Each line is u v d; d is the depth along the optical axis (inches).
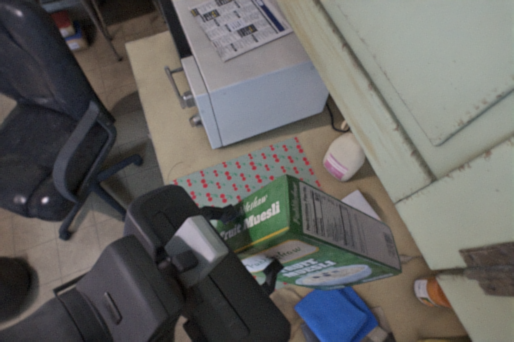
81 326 7.08
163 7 27.20
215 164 32.82
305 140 33.85
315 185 31.75
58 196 46.26
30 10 33.64
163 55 38.57
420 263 28.81
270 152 33.22
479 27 5.22
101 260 7.26
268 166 32.59
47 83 42.41
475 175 6.30
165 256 10.25
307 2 10.70
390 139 8.81
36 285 61.33
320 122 34.71
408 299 27.63
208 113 26.25
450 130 6.61
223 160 32.99
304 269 14.24
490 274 6.57
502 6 4.77
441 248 8.26
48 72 39.53
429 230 8.50
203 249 7.83
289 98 29.07
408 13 6.59
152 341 6.75
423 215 8.53
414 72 7.04
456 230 7.44
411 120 7.95
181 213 11.79
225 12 26.52
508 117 5.44
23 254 63.66
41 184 47.36
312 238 11.21
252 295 10.63
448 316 27.08
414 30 6.60
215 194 31.44
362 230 13.98
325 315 26.29
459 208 7.08
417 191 8.52
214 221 30.38
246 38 25.37
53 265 62.78
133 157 68.19
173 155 33.25
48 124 52.87
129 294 6.72
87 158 49.78
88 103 45.38
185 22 26.39
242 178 32.09
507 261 6.22
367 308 26.86
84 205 67.63
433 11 5.98
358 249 13.01
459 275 7.99
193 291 9.48
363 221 14.47
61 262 63.00
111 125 51.30
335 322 25.89
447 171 7.34
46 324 7.03
